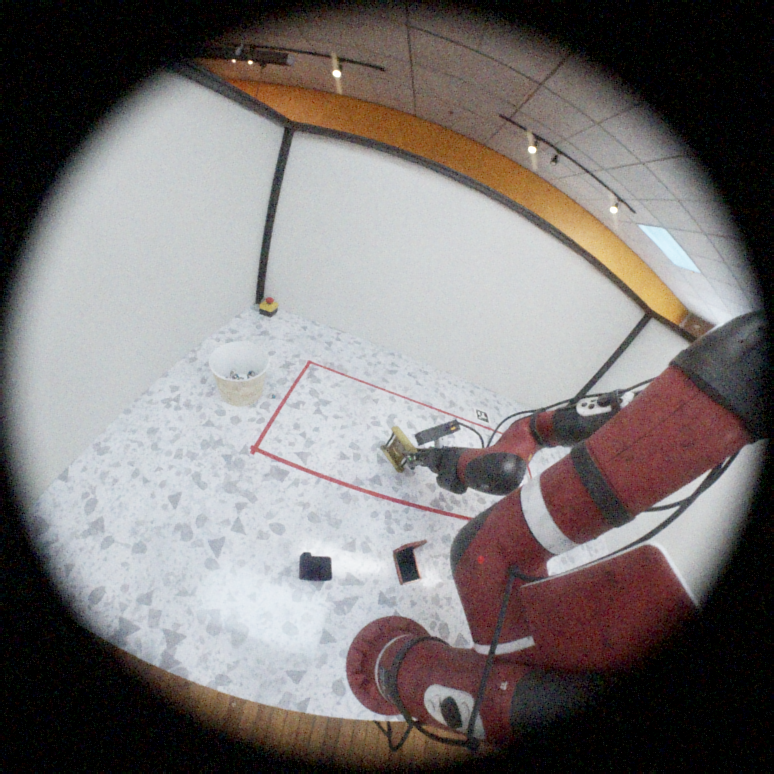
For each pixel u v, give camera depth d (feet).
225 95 1.215
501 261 3.011
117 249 1.165
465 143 9.571
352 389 3.123
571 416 1.274
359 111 9.117
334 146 2.362
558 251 2.743
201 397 2.213
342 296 3.683
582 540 0.648
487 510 1.036
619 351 3.311
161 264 1.643
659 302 11.961
